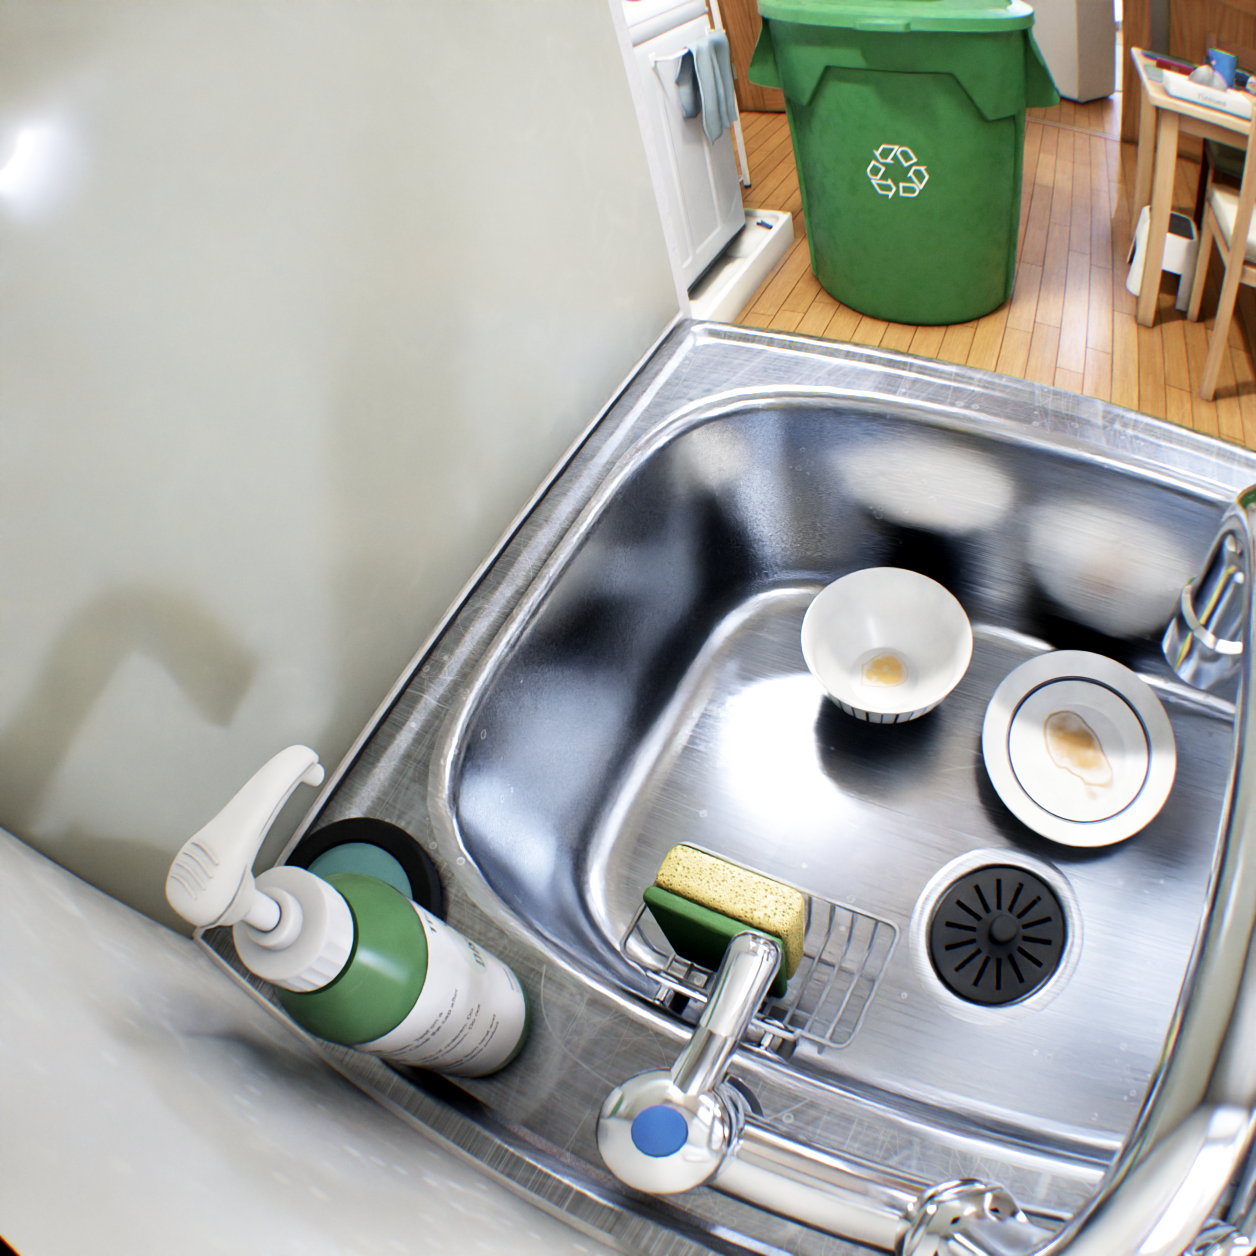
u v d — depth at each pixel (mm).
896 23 1174
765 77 1644
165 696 274
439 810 360
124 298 211
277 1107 171
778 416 499
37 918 163
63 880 221
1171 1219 66
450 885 335
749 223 2215
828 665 541
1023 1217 150
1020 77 1317
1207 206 1417
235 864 160
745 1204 206
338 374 312
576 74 373
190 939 304
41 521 207
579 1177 232
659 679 570
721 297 1934
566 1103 267
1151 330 1712
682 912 302
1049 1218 168
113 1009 151
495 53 316
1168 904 399
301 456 308
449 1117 243
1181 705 477
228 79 208
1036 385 441
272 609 316
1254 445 1406
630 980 445
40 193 165
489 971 261
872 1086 385
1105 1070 350
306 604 333
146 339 225
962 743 510
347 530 344
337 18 234
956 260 1683
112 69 166
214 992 246
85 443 216
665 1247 201
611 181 436
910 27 1187
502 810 423
